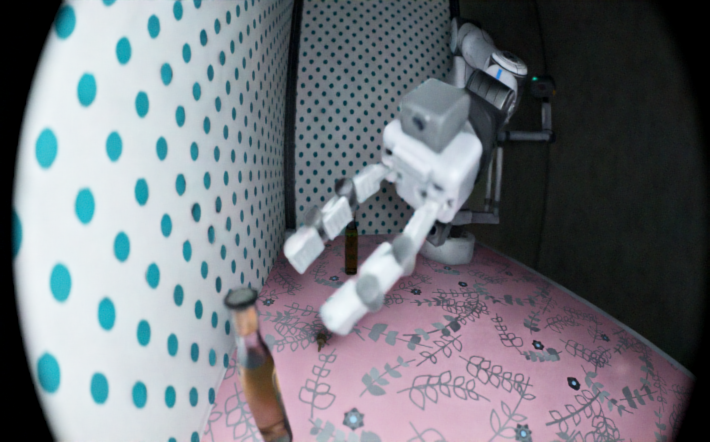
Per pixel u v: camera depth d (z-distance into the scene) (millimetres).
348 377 187
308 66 527
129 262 64
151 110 74
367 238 624
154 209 87
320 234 133
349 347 226
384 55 563
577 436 78
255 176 305
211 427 109
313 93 547
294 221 580
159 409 64
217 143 172
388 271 107
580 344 169
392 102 599
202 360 128
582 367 137
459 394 161
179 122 106
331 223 130
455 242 436
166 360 84
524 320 246
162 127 87
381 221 665
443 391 167
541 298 291
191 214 133
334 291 341
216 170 175
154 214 87
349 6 506
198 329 131
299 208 604
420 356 213
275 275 379
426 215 114
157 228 90
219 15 125
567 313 236
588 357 145
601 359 131
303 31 498
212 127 158
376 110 595
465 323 260
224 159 192
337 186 135
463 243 438
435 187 118
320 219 127
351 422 143
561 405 112
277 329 243
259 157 322
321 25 505
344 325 99
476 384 168
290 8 422
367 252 516
